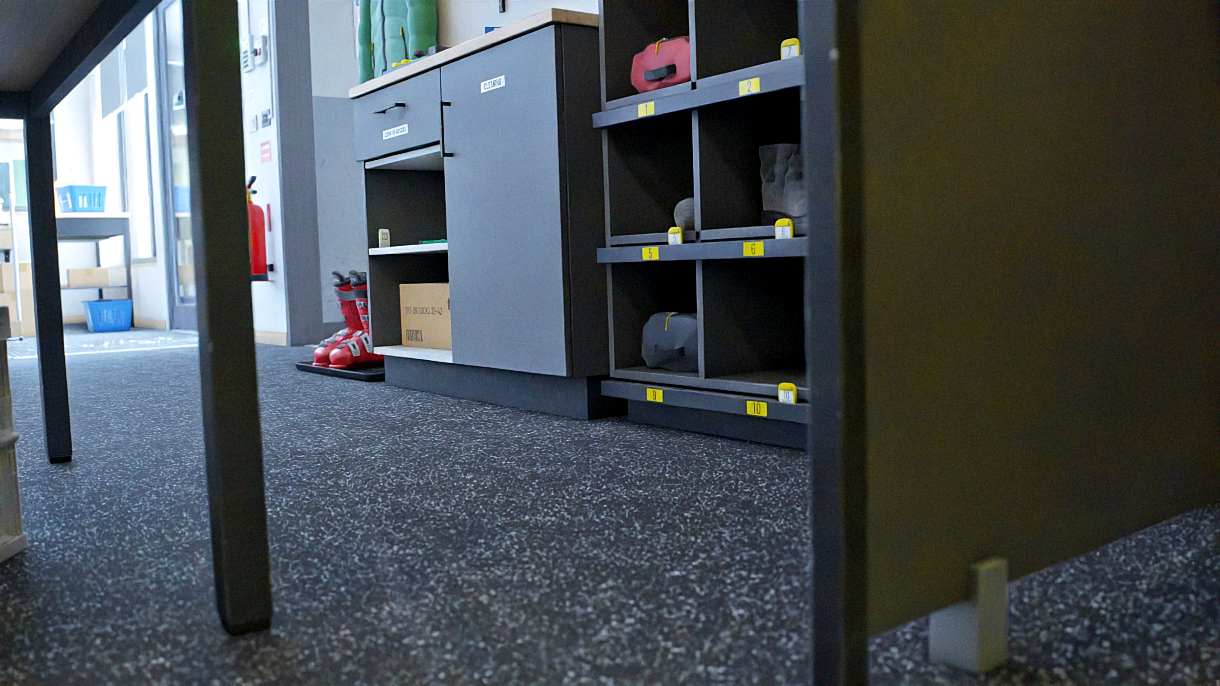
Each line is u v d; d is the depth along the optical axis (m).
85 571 1.200
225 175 0.947
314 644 0.947
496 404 2.606
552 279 2.254
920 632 0.929
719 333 2.015
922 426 0.785
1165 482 1.045
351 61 5.227
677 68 2.049
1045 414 0.893
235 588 0.968
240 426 0.966
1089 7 0.914
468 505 1.498
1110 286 0.955
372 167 3.042
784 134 2.101
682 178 2.323
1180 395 1.057
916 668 0.848
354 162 5.263
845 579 0.732
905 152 0.758
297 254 4.938
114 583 1.150
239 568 0.970
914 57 0.761
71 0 1.285
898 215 0.756
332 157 5.190
